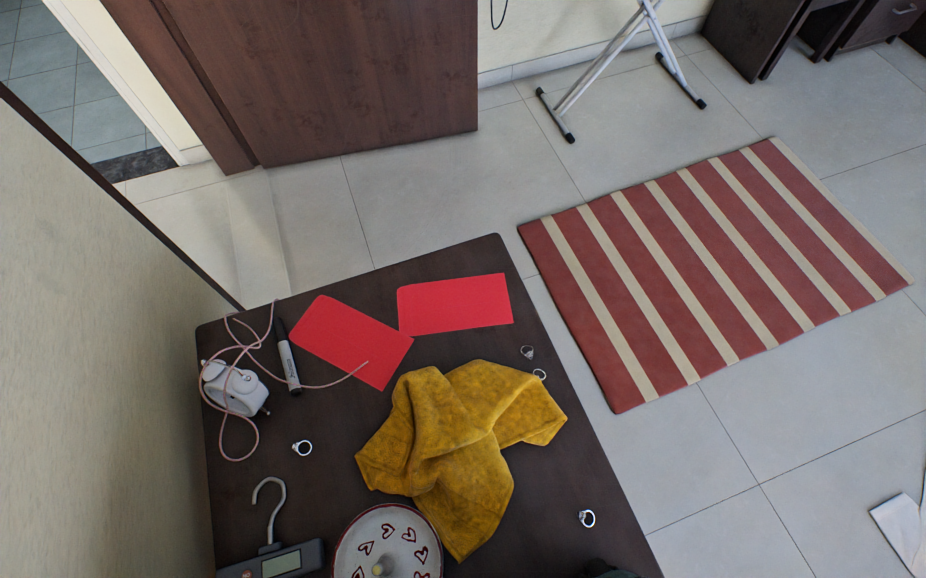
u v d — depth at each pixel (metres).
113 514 0.491
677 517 1.245
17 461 0.403
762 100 2.004
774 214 1.704
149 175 1.846
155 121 1.675
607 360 1.447
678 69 1.916
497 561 0.587
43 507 0.414
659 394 1.395
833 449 1.322
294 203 1.769
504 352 0.719
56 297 0.512
